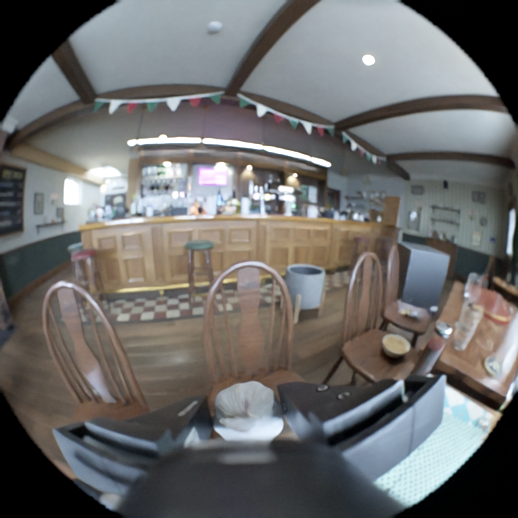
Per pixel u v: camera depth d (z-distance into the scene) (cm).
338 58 86.8
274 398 9.7
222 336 154.0
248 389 9.9
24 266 119.6
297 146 372.6
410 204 399.8
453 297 55.6
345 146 324.3
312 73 121.1
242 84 138.9
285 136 320.4
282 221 270.7
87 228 151.4
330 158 427.7
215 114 228.2
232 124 269.9
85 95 71.0
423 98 85.5
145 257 202.1
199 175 410.6
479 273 202.2
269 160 449.0
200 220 213.4
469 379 14.1
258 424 7.7
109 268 183.2
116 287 190.7
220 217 221.9
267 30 58.3
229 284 256.3
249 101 173.0
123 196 535.3
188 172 375.5
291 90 161.6
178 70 108.6
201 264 233.5
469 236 230.1
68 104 69.5
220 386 56.9
